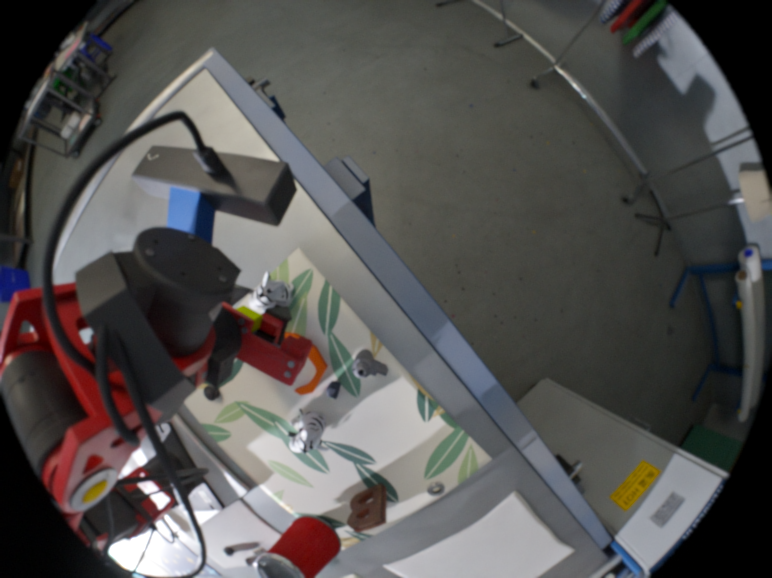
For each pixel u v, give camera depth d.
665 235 1.282
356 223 0.326
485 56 1.317
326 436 0.316
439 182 1.287
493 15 1.335
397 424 0.316
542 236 1.279
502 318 1.266
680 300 1.267
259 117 0.331
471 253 1.276
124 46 1.357
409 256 1.276
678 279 1.272
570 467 0.505
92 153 1.307
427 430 0.316
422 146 1.293
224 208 0.137
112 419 0.054
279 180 0.126
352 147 1.293
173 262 0.096
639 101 0.969
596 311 1.266
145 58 1.338
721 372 1.048
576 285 1.271
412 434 0.316
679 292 1.219
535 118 1.302
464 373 0.320
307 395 0.317
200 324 0.109
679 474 0.285
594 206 1.285
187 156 0.128
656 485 0.330
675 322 1.261
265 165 0.127
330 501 0.312
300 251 0.323
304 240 0.324
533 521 0.309
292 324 0.320
